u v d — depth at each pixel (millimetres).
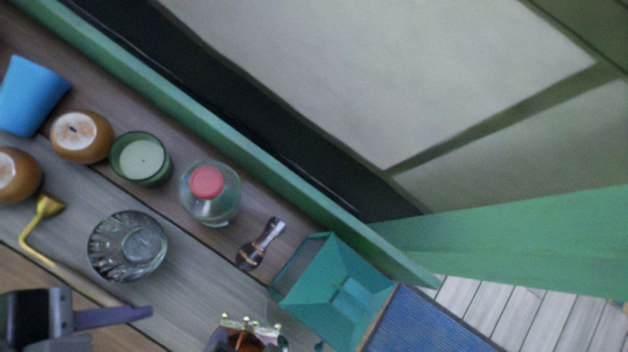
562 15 381
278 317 609
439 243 640
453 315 1584
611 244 348
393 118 740
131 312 379
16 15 598
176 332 573
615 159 500
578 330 1708
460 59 512
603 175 534
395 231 864
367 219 1450
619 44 377
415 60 565
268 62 851
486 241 525
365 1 528
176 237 595
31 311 281
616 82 417
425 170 846
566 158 553
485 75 516
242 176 633
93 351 546
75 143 524
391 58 592
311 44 692
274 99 1004
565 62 432
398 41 553
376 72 643
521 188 673
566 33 397
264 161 514
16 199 519
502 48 462
